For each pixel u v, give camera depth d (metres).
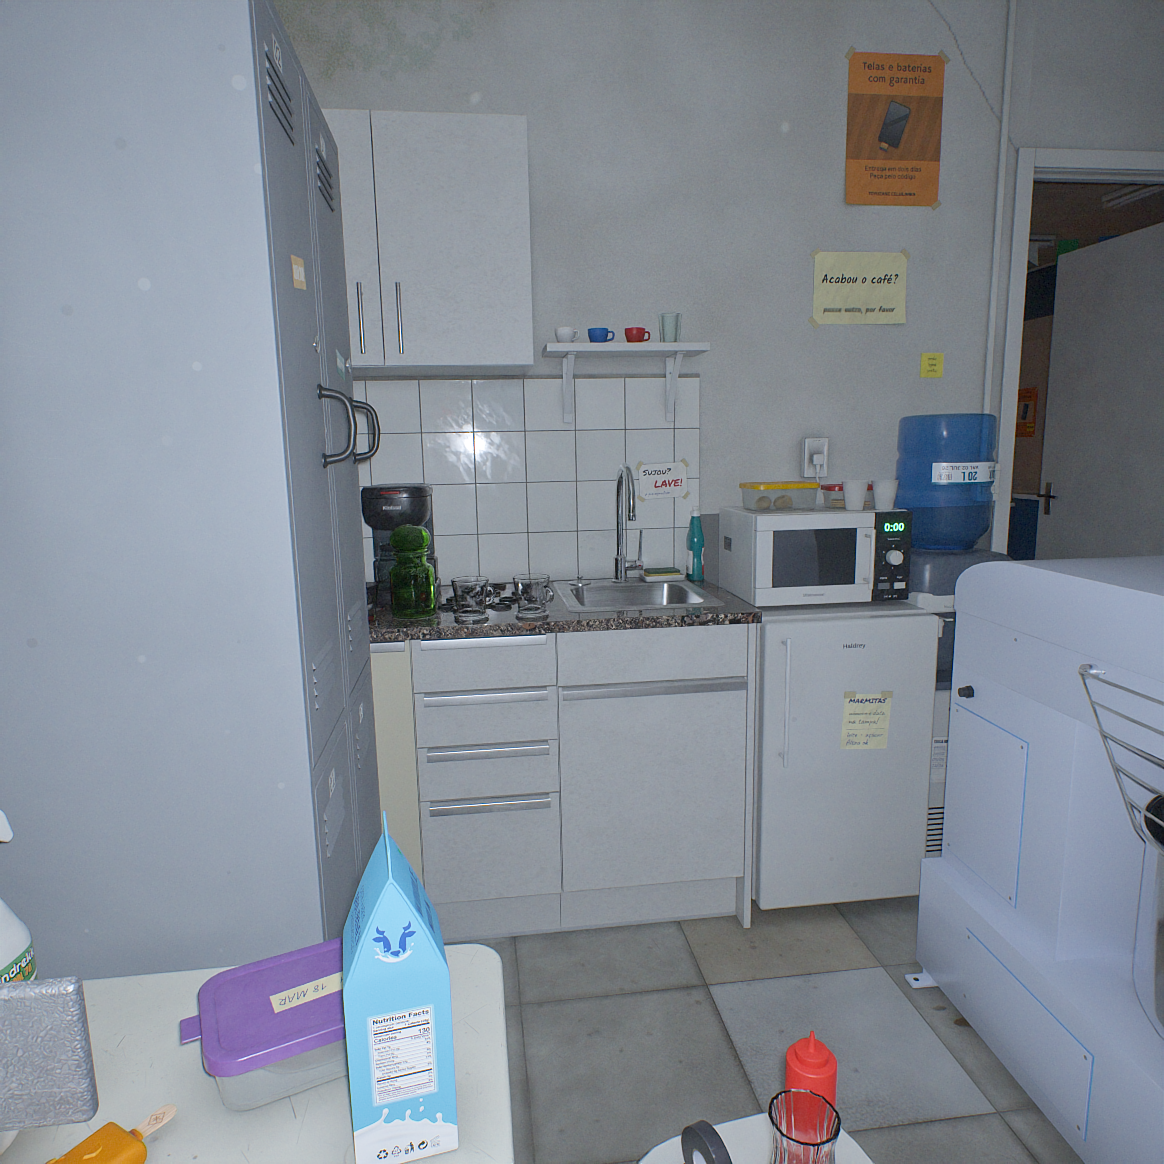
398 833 2.001
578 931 2.171
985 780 1.745
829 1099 0.888
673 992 1.923
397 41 2.195
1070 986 1.476
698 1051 1.735
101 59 0.770
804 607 2.219
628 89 2.291
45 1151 0.660
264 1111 0.696
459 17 2.205
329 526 1.097
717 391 2.467
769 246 2.415
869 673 2.103
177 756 0.888
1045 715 1.550
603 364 2.409
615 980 1.970
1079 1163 1.450
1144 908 1.331
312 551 0.976
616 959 2.050
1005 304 2.539
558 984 1.959
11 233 0.784
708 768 2.080
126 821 0.893
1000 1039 1.642
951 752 1.880
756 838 2.189
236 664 0.880
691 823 2.100
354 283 2.000
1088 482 3.529
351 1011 0.609
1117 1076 1.331
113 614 0.855
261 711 0.892
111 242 0.796
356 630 1.284
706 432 2.483
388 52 2.196
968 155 2.447
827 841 2.168
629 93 2.293
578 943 2.119
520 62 2.243
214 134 0.793
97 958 0.914
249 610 0.872
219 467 0.844
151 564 0.851
